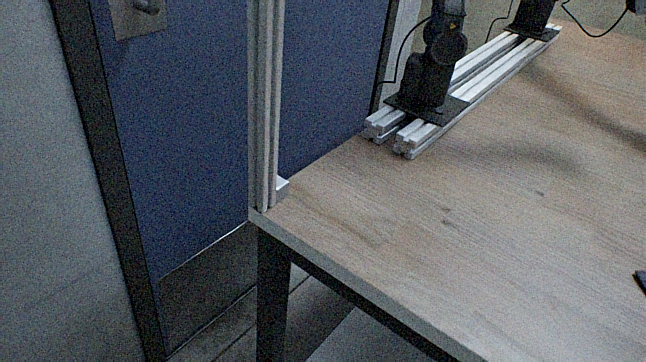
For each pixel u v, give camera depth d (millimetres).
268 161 596
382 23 1371
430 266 594
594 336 529
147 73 800
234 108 1021
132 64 769
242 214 1243
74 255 857
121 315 1040
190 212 1066
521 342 513
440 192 723
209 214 1127
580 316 550
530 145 868
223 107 992
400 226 650
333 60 1251
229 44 922
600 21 2263
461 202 708
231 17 893
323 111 1333
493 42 1202
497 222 677
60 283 861
